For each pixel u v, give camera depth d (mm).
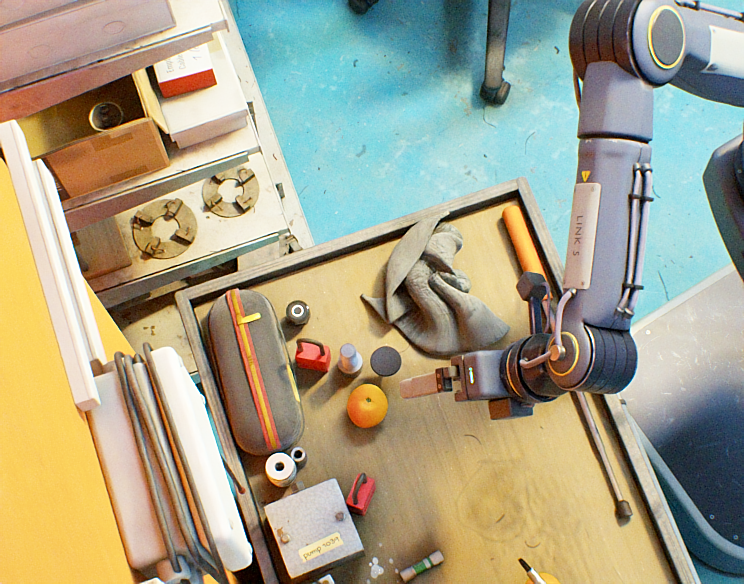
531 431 1685
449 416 1695
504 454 1677
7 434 700
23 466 712
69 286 1012
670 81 1366
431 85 2902
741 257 1746
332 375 1719
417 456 1681
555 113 2868
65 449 846
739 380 2412
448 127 2869
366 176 2842
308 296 1754
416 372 1715
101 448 956
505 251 1761
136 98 1818
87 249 2052
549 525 1647
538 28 2934
